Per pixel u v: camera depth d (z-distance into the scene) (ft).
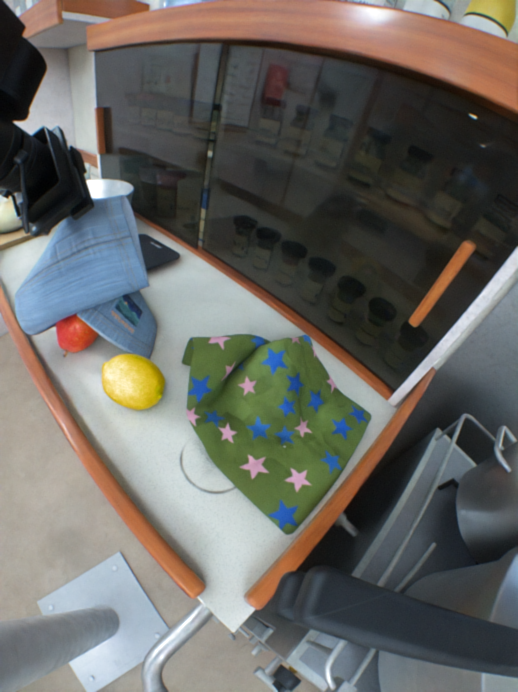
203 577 0.968
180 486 1.131
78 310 1.074
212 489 1.159
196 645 2.956
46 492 3.412
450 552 1.295
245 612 0.934
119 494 0.927
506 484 1.020
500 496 1.034
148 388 1.119
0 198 2.190
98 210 0.863
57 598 2.748
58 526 3.240
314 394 1.465
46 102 2.347
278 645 1.074
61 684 2.249
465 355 1.707
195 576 0.859
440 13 0.514
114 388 1.085
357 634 0.389
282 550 1.092
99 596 2.927
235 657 2.978
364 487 2.419
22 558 2.870
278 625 1.298
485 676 0.435
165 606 3.123
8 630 1.048
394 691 0.710
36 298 0.979
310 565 1.823
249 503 1.165
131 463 1.125
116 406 1.241
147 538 0.878
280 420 1.346
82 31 1.302
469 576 0.774
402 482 1.574
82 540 3.251
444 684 0.545
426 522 1.360
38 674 1.116
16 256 1.659
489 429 1.842
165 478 1.132
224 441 1.265
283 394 1.340
